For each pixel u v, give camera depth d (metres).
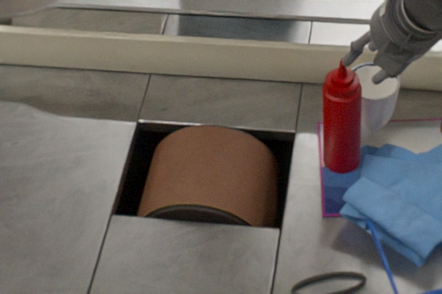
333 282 1.483
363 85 1.678
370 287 1.474
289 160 2.079
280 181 1.712
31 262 1.537
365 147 1.654
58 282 1.509
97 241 1.557
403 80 1.730
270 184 1.664
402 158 1.634
